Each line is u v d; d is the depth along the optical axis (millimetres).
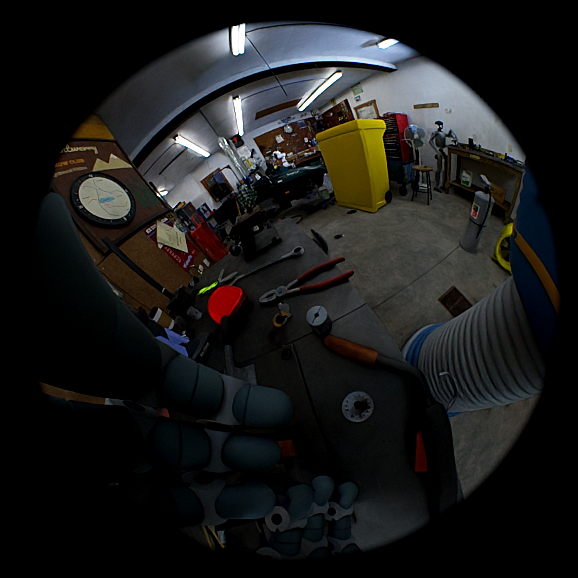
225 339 210
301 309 252
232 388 56
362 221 1688
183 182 3376
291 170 2079
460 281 704
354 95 1297
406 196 1649
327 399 149
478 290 568
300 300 264
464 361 205
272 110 1926
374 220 1601
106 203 269
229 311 263
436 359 356
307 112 2646
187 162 2411
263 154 3611
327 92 1418
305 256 336
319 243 1690
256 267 402
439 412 64
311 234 1979
